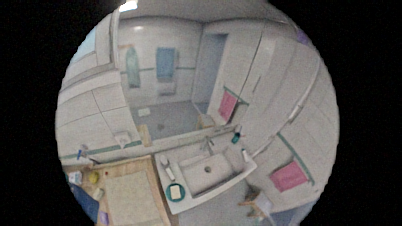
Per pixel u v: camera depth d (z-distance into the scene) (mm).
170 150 723
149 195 420
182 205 454
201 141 795
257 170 1174
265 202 786
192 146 788
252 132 790
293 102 419
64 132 183
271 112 590
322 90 316
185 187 542
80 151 268
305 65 262
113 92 276
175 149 738
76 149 287
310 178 448
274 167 916
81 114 230
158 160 642
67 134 204
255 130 757
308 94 470
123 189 394
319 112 394
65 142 205
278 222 740
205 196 516
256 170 1192
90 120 277
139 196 398
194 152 749
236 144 879
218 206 1069
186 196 500
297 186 584
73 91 145
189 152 742
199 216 941
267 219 845
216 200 1136
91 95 224
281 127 800
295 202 543
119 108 333
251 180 1288
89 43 116
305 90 322
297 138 644
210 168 776
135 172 503
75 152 288
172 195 464
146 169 538
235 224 858
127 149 520
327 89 257
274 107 559
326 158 305
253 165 728
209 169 768
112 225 202
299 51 254
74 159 300
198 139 807
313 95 423
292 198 602
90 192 276
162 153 690
